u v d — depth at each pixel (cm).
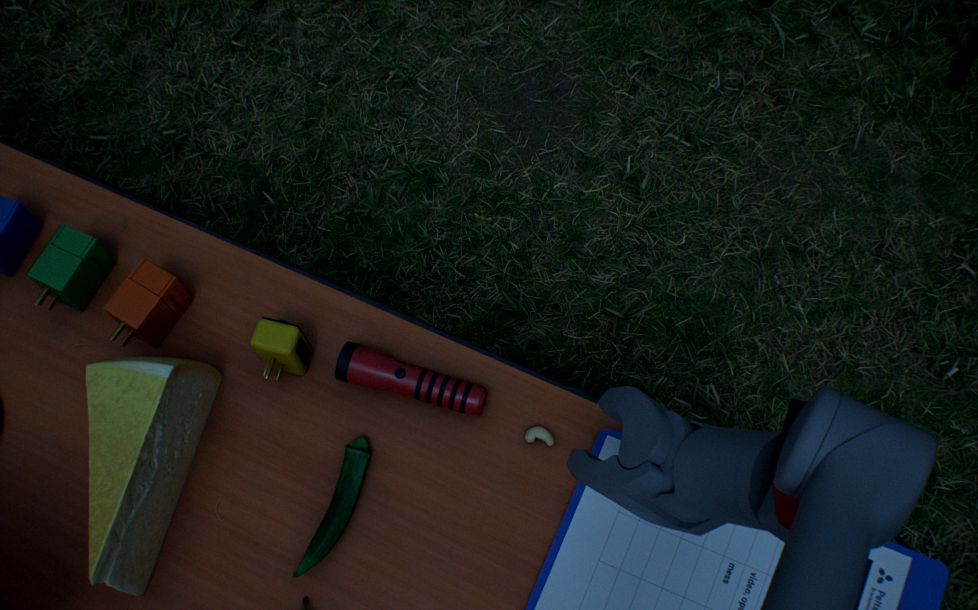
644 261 186.2
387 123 200.9
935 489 167.7
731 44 201.4
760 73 198.6
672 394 175.8
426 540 96.8
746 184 190.2
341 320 105.5
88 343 106.8
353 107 202.8
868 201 187.1
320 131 201.4
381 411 101.7
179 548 98.3
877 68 197.0
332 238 192.7
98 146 204.1
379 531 97.4
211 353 105.3
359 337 104.7
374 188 195.9
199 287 108.1
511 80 202.3
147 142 203.5
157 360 94.8
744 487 69.0
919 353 176.1
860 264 182.8
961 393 173.1
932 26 199.4
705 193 190.2
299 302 106.6
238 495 99.7
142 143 202.4
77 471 101.8
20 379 105.9
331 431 101.3
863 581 92.1
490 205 191.4
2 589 98.1
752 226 187.1
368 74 205.4
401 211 193.7
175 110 205.8
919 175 188.2
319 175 197.8
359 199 195.3
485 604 94.2
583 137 196.2
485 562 95.6
